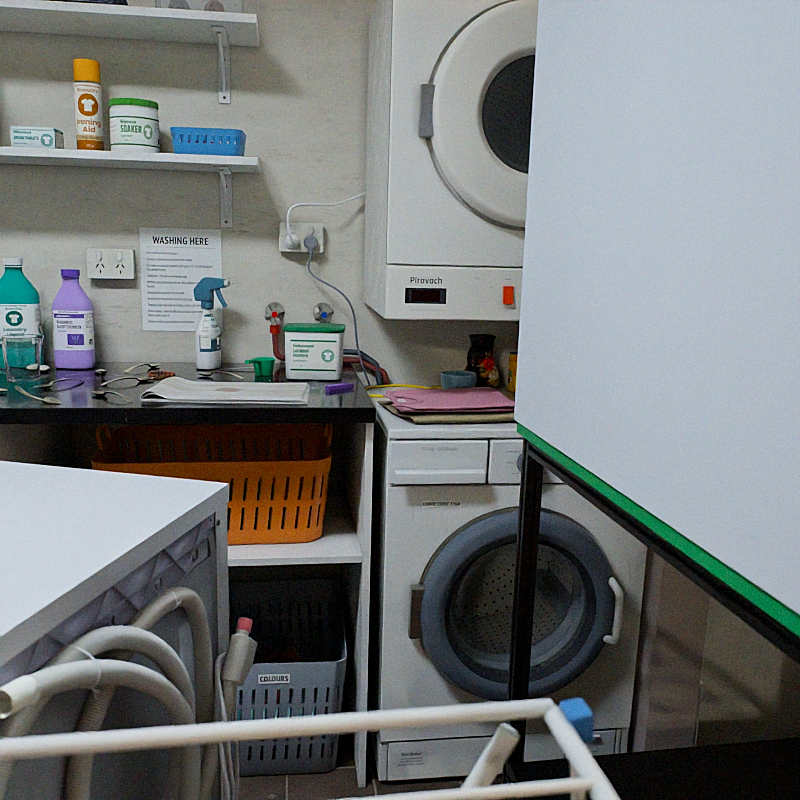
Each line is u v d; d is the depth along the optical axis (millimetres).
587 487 1195
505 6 1560
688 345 871
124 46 1965
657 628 1782
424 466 1666
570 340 1196
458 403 1745
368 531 1690
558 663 1774
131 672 840
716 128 815
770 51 729
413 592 1693
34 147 1847
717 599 848
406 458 1657
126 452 1992
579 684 1828
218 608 1163
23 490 1105
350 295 2165
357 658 1836
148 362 2117
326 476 1762
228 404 1603
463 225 1667
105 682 806
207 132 1855
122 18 1776
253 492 1725
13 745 502
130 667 841
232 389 1735
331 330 1874
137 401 1608
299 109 2050
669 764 1569
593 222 1111
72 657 785
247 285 2122
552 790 480
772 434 731
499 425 1707
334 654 2229
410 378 2235
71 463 2148
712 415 826
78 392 1684
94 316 2086
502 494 1707
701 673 1919
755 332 754
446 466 1672
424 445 1656
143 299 2091
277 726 530
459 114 1581
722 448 809
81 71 1847
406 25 1572
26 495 1084
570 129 1189
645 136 962
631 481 1006
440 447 1661
